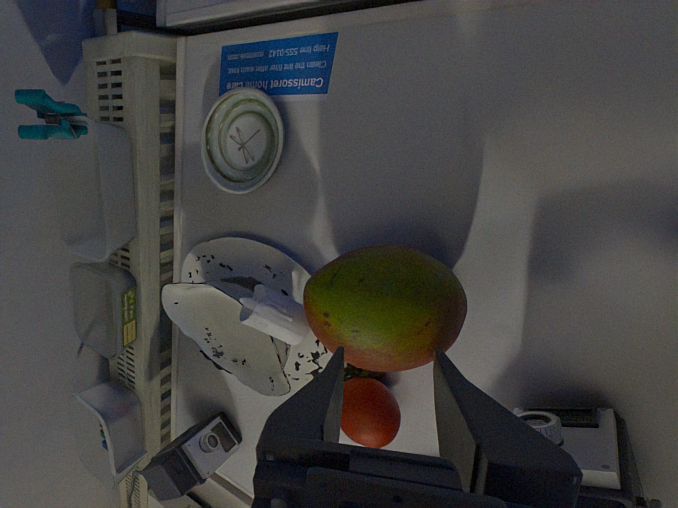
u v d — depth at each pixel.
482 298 0.312
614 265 0.256
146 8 0.501
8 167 0.445
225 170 0.418
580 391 0.291
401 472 0.119
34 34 0.416
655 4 0.212
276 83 0.361
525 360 0.307
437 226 0.315
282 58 0.349
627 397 0.275
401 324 0.251
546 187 0.265
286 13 0.366
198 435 0.524
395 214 0.333
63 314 0.575
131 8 0.486
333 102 0.335
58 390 0.621
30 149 0.456
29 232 0.491
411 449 0.399
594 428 0.254
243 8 0.356
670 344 0.252
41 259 0.517
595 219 0.255
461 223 0.304
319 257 0.393
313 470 0.125
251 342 0.455
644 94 0.224
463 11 0.262
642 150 0.232
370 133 0.324
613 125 0.236
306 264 0.405
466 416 0.135
